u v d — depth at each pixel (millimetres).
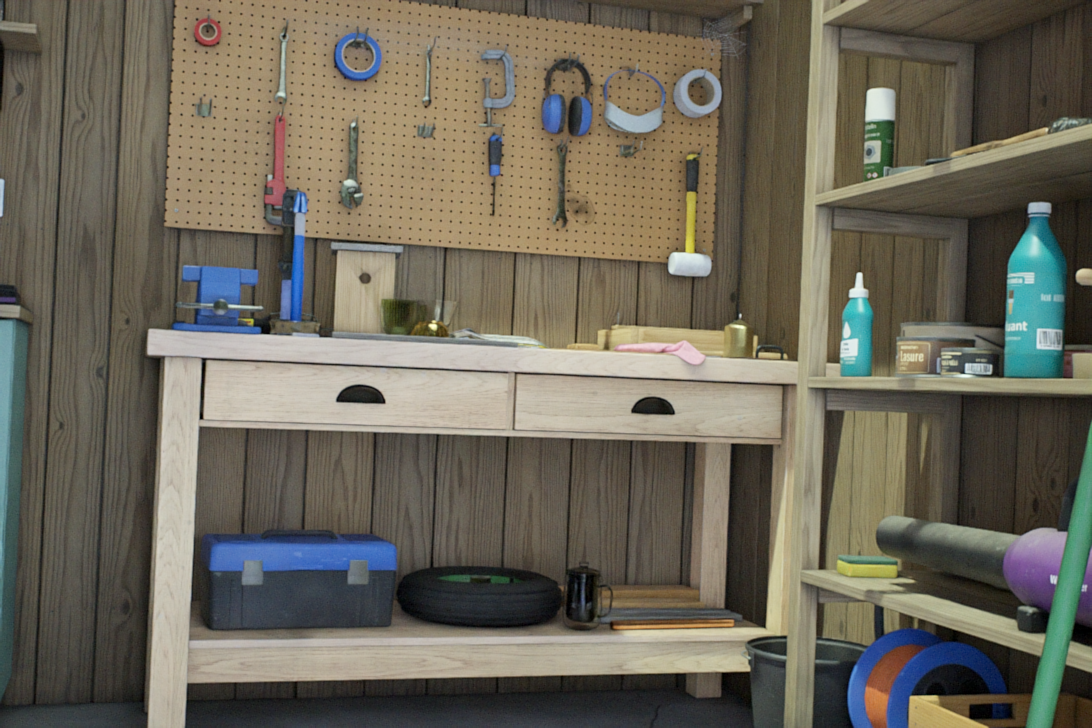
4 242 3108
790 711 2530
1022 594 1947
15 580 3088
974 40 2602
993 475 2526
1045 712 1327
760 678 2752
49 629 3134
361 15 3321
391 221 3341
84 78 3160
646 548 3557
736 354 3154
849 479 3031
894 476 2856
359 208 3318
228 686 3250
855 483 3007
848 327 2443
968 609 2121
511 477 3452
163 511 2668
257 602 2841
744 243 3615
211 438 3241
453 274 3410
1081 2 2331
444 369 3020
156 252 3206
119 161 3183
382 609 2931
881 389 2301
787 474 3056
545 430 2979
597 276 3520
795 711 2518
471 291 3423
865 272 3007
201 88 3212
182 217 3198
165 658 2669
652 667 2986
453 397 2848
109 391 3174
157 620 2664
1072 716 2227
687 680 3533
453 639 2850
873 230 2561
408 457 3376
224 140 3227
